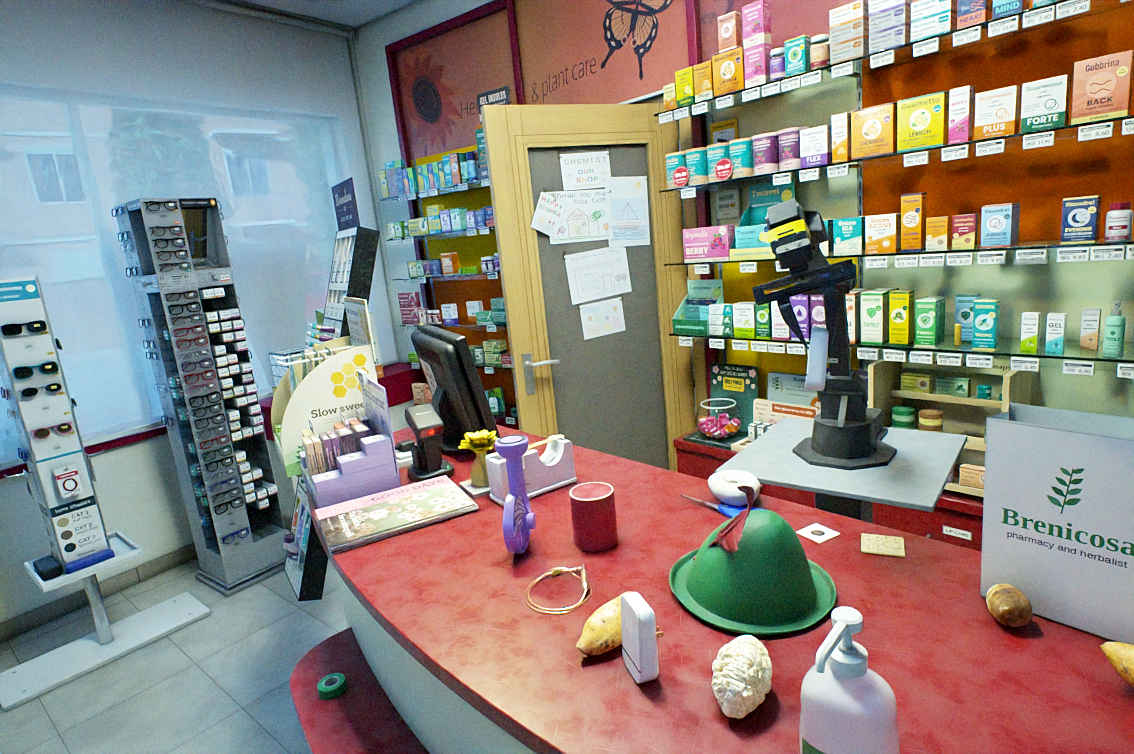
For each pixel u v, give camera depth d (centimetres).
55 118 292.4
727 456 256.5
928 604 86.6
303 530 214.0
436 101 386.1
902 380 218.6
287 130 381.9
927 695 70.7
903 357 201.0
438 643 89.4
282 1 358.6
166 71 328.4
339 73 408.5
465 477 153.0
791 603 85.8
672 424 301.3
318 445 146.1
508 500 109.8
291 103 383.3
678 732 69.2
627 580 100.5
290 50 381.5
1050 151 183.8
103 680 252.6
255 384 312.3
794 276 96.8
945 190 205.8
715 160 241.3
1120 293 178.6
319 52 396.7
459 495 137.5
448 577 107.1
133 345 321.0
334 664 130.5
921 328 198.4
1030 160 187.7
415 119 399.9
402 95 402.0
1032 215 190.1
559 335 271.8
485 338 406.2
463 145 381.1
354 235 208.6
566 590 99.5
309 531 206.5
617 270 279.0
